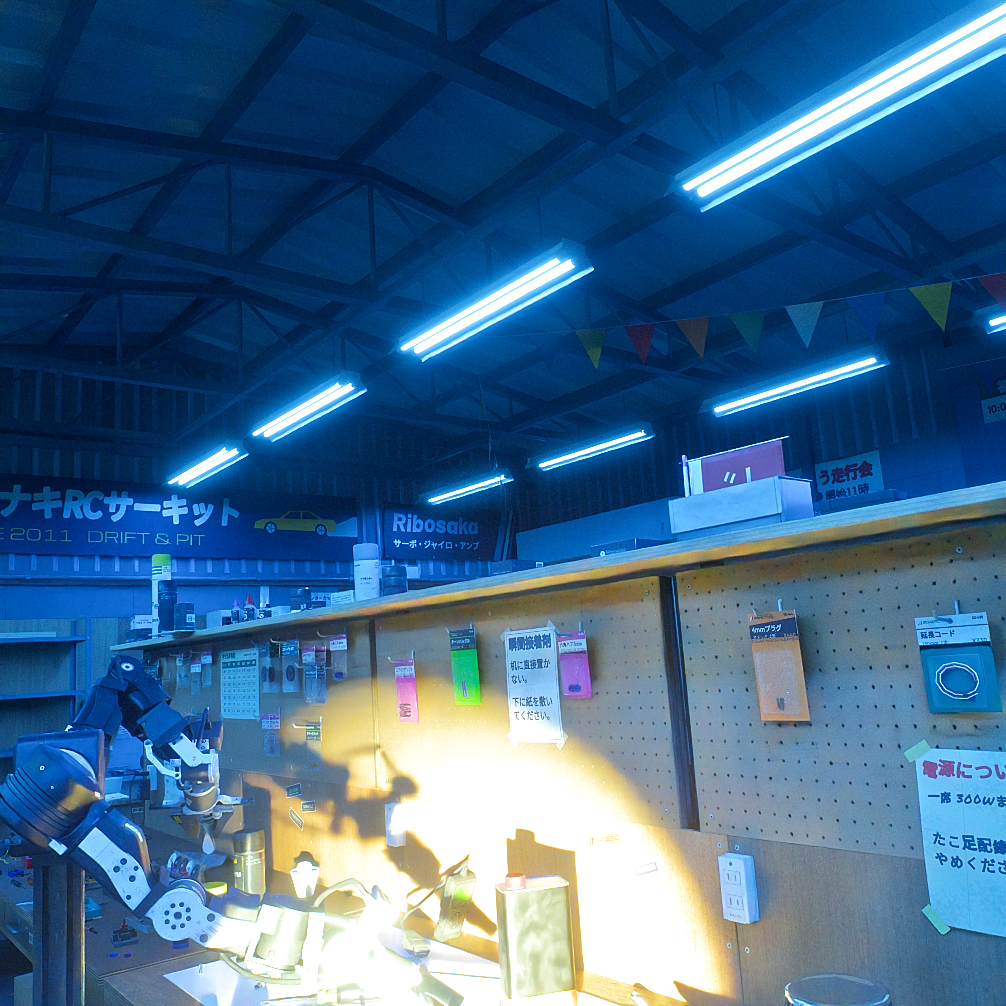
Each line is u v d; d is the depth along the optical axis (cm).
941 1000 105.9
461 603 198.7
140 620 333.5
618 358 585.2
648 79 415.7
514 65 425.0
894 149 458.1
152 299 649.0
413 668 194.5
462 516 915.6
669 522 785.4
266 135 455.4
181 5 340.9
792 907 122.4
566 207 533.5
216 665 289.3
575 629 159.4
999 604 103.7
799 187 496.5
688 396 790.8
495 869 172.9
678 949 137.3
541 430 779.2
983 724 104.3
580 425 815.2
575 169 351.4
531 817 165.6
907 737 111.4
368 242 583.9
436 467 880.6
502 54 412.8
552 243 572.1
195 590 731.5
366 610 200.9
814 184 497.2
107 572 690.0
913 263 478.4
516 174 490.1
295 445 813.2
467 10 386.9
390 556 853.1
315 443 826.7
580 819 155.6
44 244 521.6
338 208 548.5
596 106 442.8
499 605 176.7
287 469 800.7
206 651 290.3
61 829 107.9
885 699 113.9
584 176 503.8
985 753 103.7
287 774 245.0
